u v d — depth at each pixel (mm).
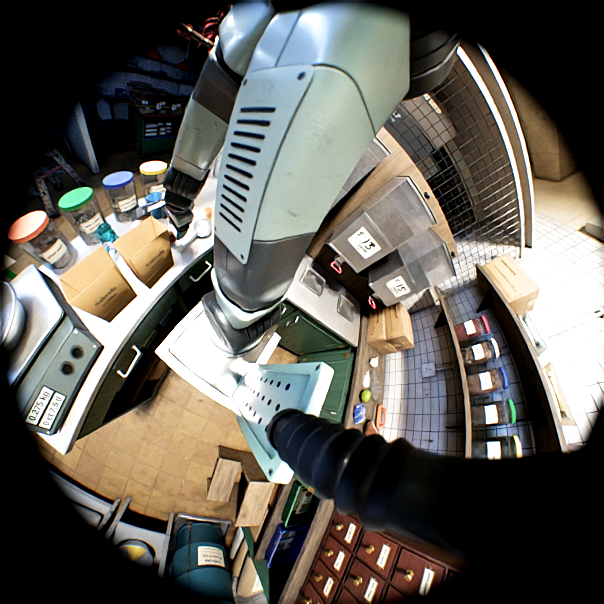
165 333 520
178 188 136
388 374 875
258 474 504
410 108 220
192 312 464
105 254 122
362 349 815
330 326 745
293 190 57
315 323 771
